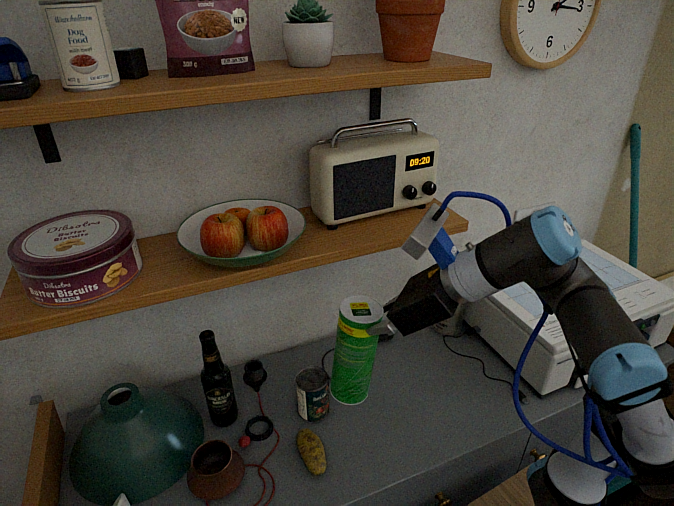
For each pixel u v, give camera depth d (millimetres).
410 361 1082
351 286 1132
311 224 899
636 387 399
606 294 468
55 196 764
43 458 754
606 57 1103
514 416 939
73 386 955
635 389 400
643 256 1634
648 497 1572
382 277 1159
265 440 897
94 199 792
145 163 798
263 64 755
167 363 1024
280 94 636
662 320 1034
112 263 685
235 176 876
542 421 937
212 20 625
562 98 1110
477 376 1037
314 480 823
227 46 653
